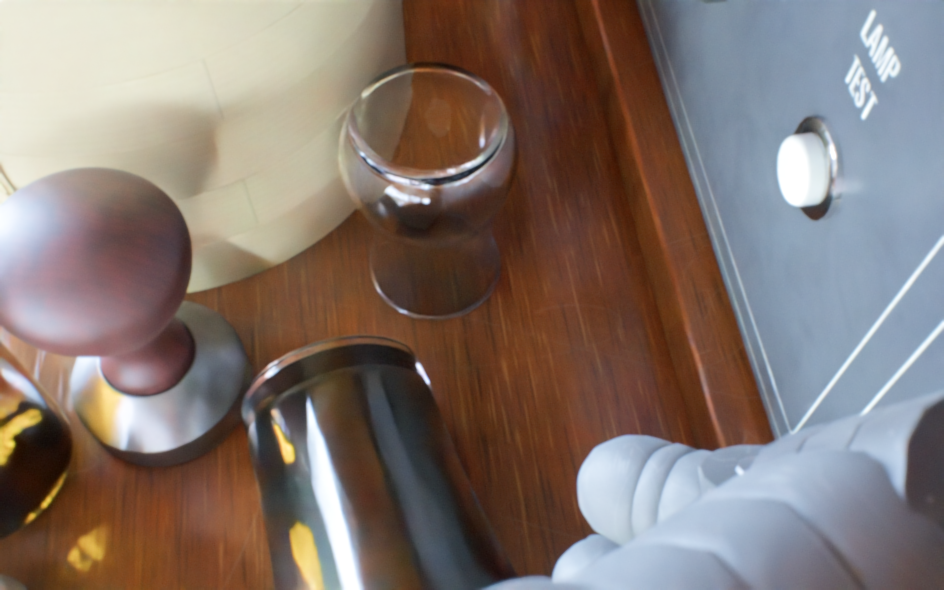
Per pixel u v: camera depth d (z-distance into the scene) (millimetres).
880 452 68
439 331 366
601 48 408
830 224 252
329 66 323
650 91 388
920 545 63
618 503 118
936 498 65
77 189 266
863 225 235
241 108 305
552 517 331
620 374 358
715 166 332
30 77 270
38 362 358
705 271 347
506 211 393
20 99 277
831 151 242
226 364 336
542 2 452
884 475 66
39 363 358
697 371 329
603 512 120
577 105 421
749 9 288
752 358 319
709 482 111
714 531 61
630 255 383
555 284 376
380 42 351
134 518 330
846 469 65
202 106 296
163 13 264
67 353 267
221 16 274
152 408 322
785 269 284
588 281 377
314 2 298
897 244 221
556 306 372
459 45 438
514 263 381
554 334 366
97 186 268
